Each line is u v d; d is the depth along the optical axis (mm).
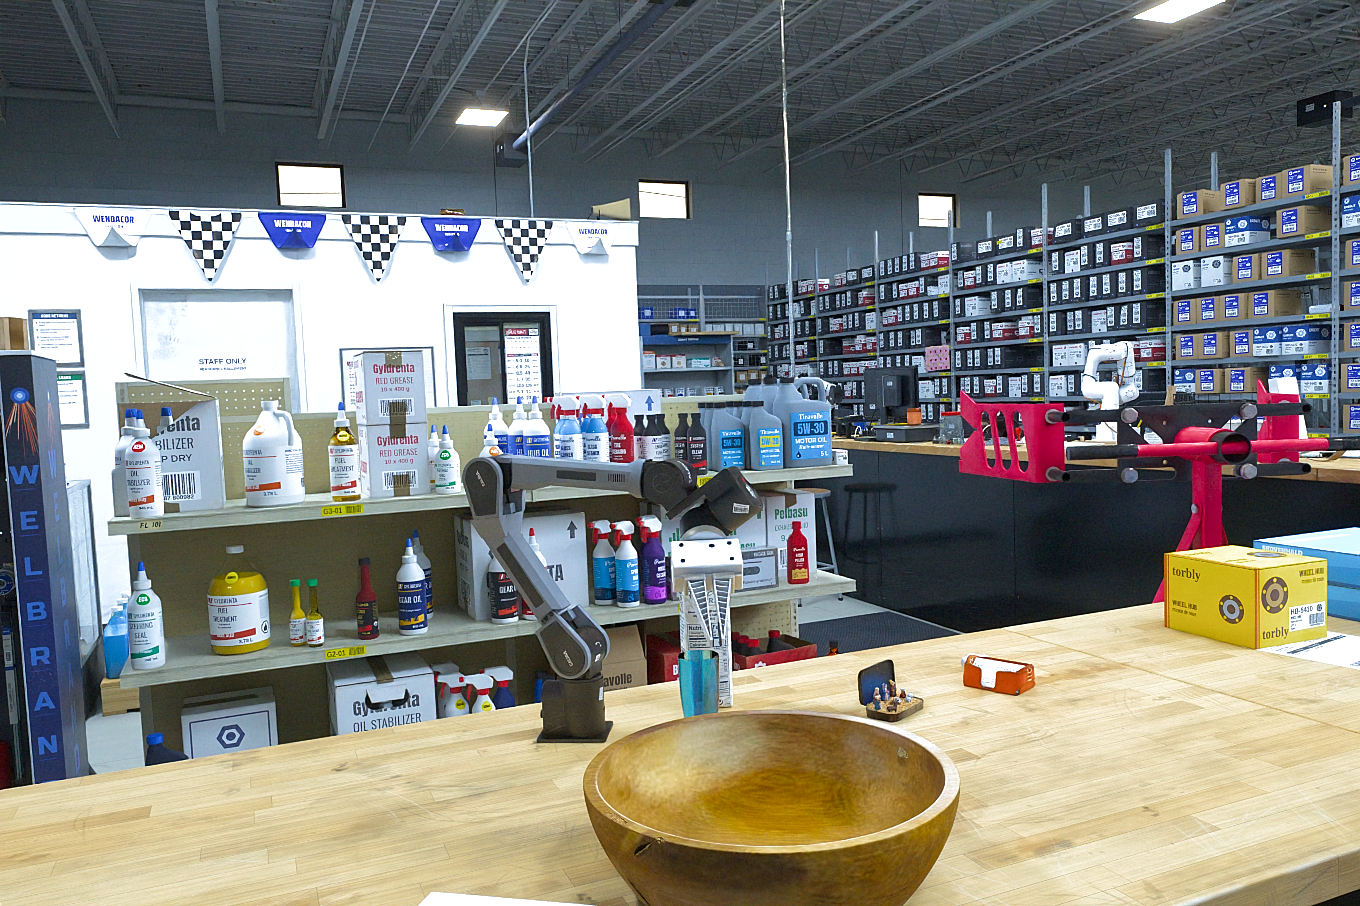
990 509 4896
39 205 5498
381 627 3095
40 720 2573
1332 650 1747
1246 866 1004
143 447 2664
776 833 1081
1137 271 7065
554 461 1436
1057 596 4522
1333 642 1797
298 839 1153
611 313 6836
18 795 1321
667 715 1542
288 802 1262
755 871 841
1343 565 1951
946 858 1046
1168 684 1596
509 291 6555
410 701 2968
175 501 2778
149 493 2671
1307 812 1120
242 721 2929
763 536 3603
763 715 1197
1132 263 7102
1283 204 6063
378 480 2970
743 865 842
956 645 1880
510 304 6540
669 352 11609
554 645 1432
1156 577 4017
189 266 5817
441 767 1361
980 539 4977
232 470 3183
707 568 1286
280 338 6088
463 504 2991
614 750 1093
